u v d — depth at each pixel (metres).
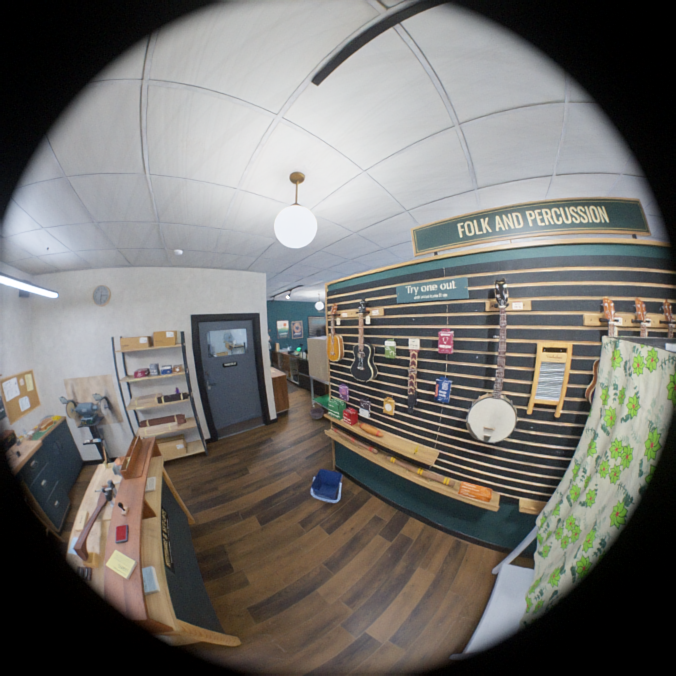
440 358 1.021
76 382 0.879
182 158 0.503
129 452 0.592
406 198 1.103
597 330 0.303
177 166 0.539
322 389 4.285
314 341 3.516
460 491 0.755
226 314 2.547
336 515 1.258
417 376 1.148
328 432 1.723
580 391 0.368
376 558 0.764
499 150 0.439
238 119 0.407
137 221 0.807
